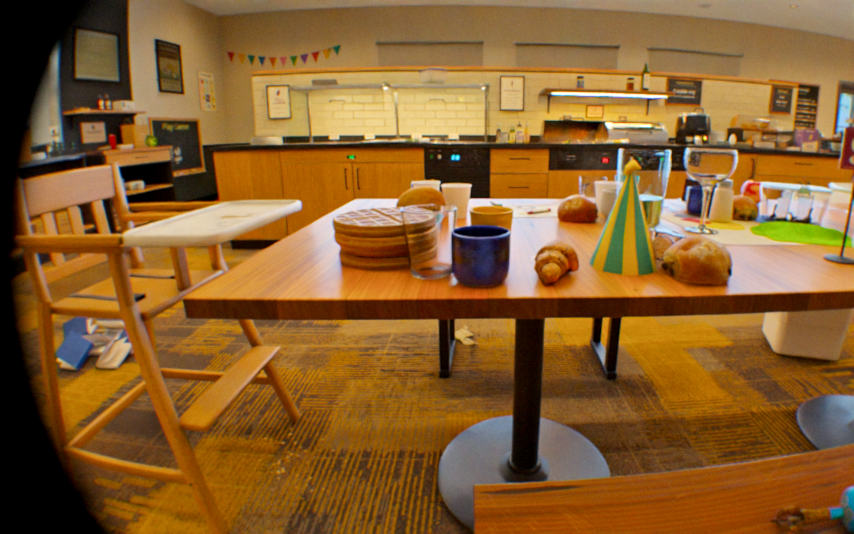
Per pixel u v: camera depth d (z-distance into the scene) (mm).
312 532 965
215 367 1694
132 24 4308
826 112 6909
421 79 3651
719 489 571
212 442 1252
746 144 3690
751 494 556
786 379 1612
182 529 922
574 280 611
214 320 2146
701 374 1680
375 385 1612
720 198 1025
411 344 1938
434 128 4015
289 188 3355
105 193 1060
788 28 6506
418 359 1807
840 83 6758
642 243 640
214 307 534
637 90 3640
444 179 3380
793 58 6645
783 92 4009
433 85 3433
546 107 3999
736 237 881
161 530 905
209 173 6191
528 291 566
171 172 4672
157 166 4644
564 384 1627
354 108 3937
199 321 2126
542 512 548
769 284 592
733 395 1527
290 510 1025
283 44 6343
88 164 3600
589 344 1945
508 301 546
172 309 2265
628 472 1176
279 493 1078
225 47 6303
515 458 1130
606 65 6586
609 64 6583
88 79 3714
